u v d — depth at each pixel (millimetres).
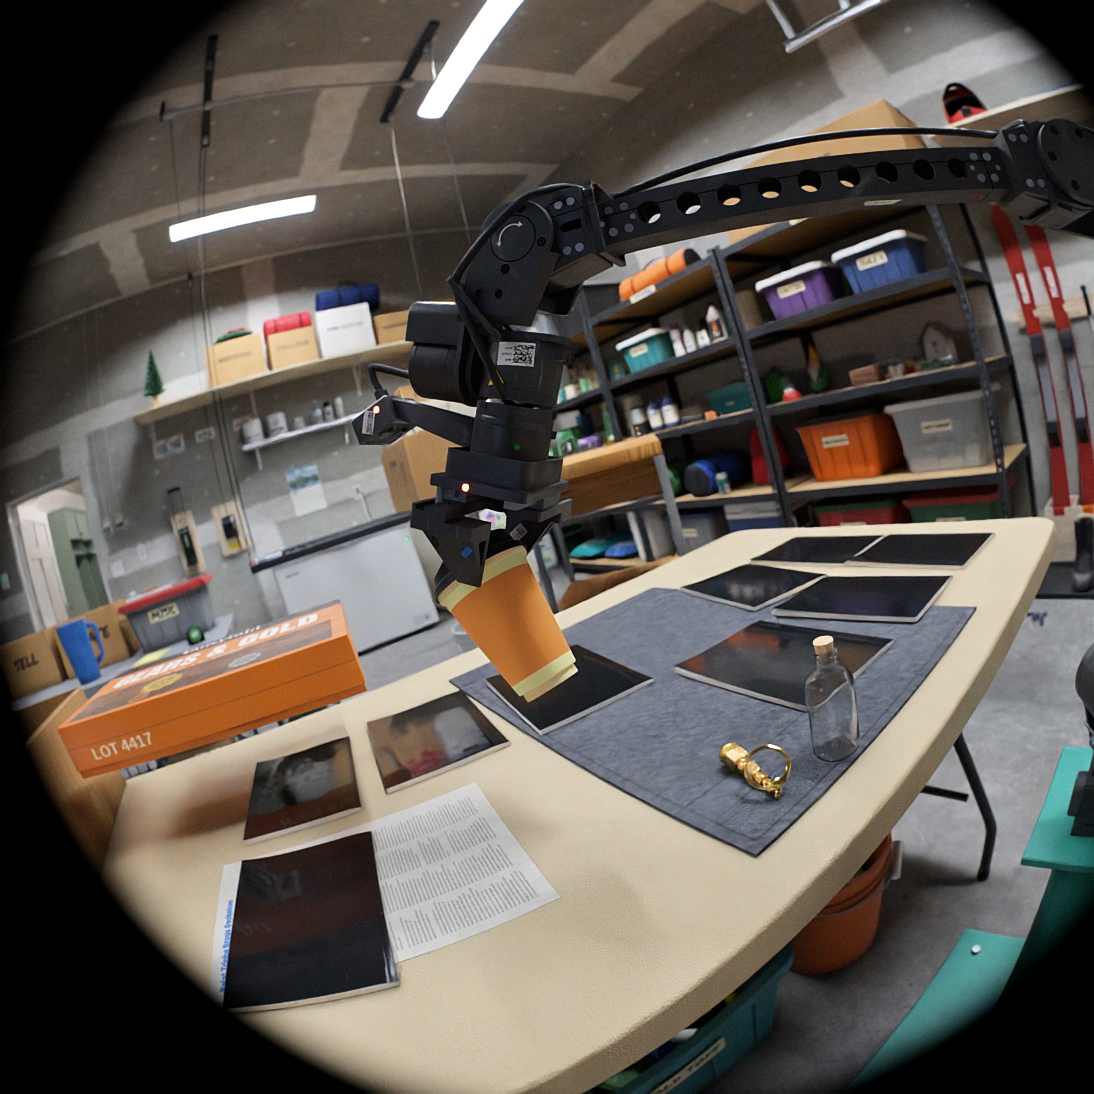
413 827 438
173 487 3584
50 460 2845
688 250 2995
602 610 990
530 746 562
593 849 371
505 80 2829
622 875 334
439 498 372
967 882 784
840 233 2628
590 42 2605
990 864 760
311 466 4304
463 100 2925
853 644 562
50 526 4098
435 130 3188
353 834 423
